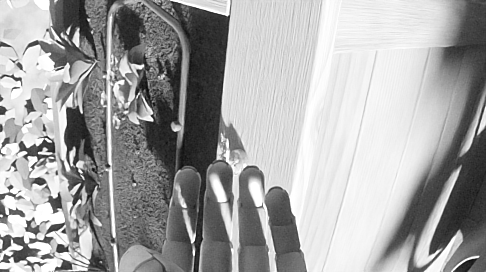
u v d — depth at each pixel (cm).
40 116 106.6
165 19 56.3
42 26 98.3
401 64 47.0
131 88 63.3
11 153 103.1
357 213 54.6
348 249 57.7
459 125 68.9
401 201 63.7
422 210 72.9
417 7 42.6
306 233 48.0
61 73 79.6
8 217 111.4
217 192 22.4
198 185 21.9
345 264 59.4
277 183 37.0
